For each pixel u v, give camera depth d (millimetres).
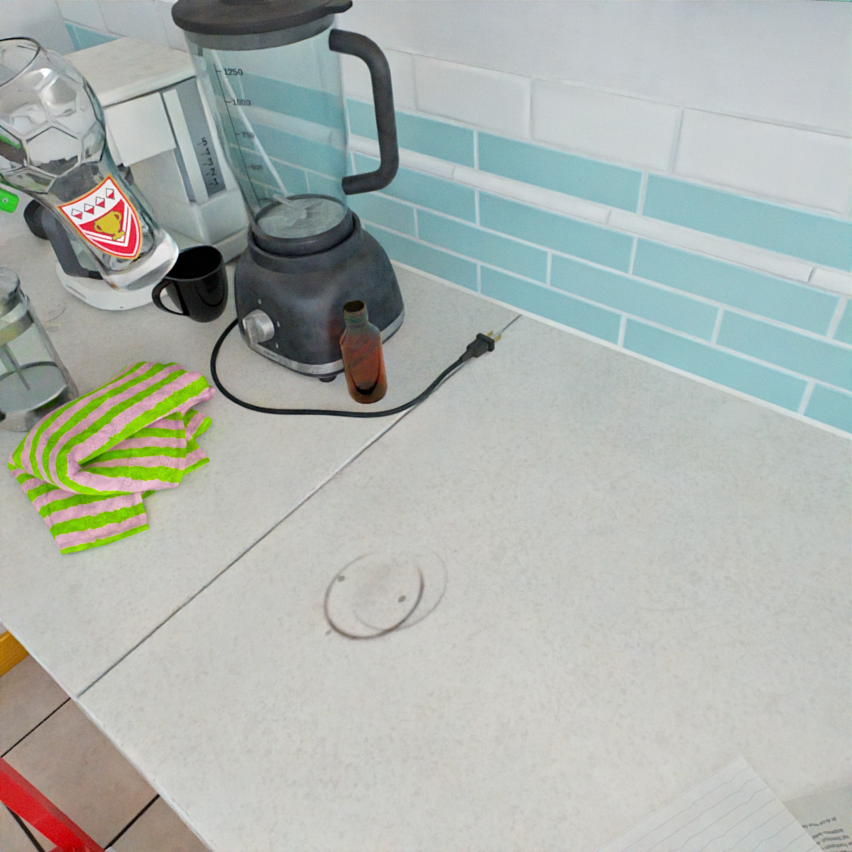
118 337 933
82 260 1001
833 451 716
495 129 787
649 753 521
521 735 536
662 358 819
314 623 614
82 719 1531
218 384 842
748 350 744
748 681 554
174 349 907
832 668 558
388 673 577
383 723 549
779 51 585
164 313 967
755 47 593
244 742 546
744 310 722
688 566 631
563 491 700
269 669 586
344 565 654
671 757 518
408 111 851
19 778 1026
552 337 876
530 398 800
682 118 653
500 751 528
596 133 712
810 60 575
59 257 904
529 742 532
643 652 576
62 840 1134
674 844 479
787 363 725
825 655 566
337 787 518
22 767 1470
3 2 1144
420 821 499
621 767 515
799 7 561
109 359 901
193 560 670
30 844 1370
